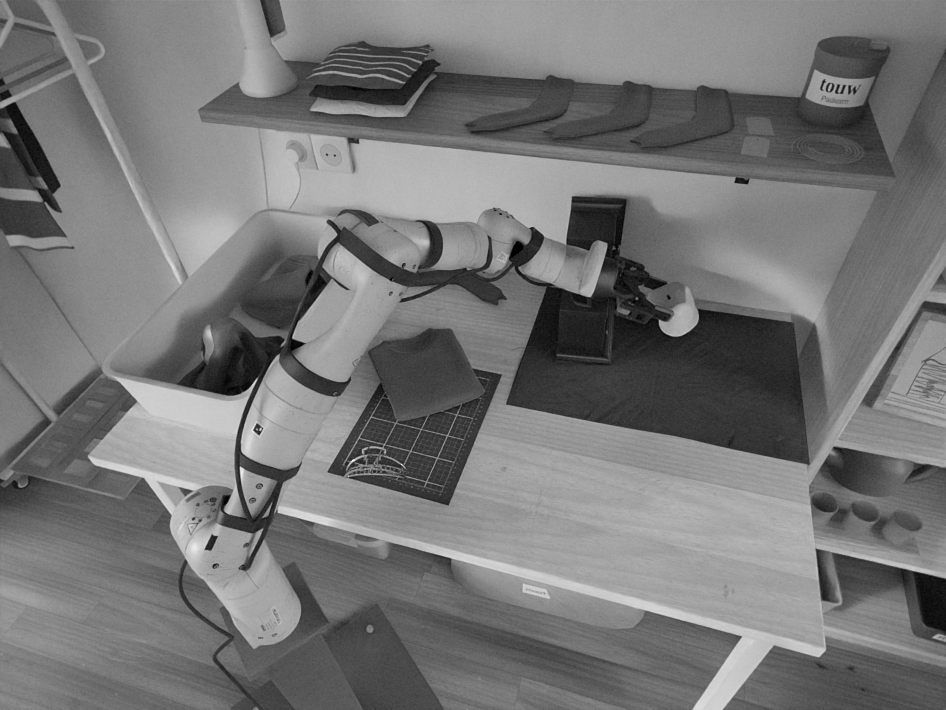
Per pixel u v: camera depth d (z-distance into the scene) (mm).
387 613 1657
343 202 1419
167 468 1051
